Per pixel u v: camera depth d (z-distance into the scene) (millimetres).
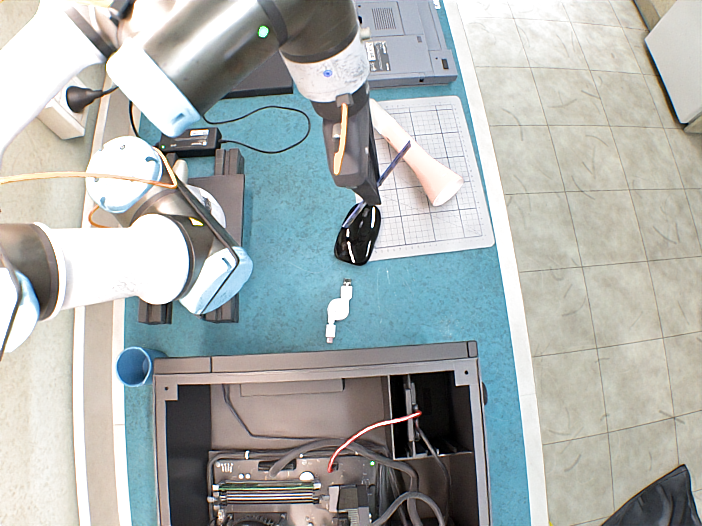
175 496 433
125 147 414
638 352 1448
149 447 576
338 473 548
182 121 222
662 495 1307
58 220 526
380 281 639
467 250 651
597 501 1319
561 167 1628
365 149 356
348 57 274
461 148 691
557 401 1408
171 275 361
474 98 722
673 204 1597
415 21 727
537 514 557
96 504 501
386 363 428
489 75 1733
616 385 1419
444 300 632
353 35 265
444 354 430
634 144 1664
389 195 669
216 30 200
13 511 369
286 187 675
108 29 217
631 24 1848
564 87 1727
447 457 576
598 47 1796
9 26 404
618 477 1338
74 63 238
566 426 1386
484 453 409
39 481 423
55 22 213
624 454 1358
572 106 1703
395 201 667
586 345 1455
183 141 664
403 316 626
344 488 538
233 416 588
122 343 615
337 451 472
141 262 330
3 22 393
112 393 596
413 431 440
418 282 639
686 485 1301
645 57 1794
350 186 363
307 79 286
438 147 691
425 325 623
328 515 534
